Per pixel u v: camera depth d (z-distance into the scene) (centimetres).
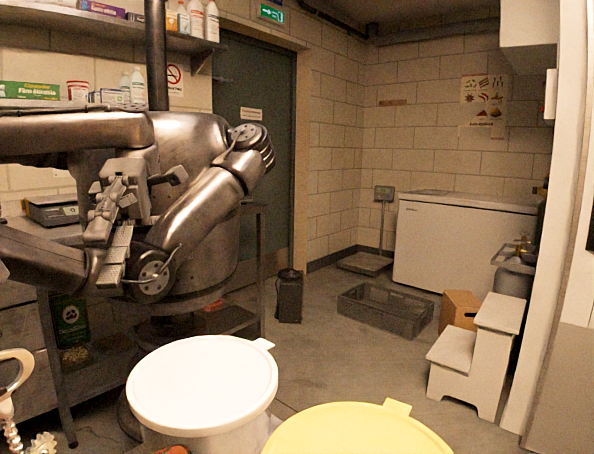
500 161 303.8
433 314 262.9
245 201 196.1
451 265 283.3
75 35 163.6
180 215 67.0
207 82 228.7
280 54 302.6
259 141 78.0
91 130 53.2
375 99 375.8
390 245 388.6
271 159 82.5
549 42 163.1
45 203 136.0
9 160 63.4
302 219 338.3
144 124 56.7
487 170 312.4
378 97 373.2
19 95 131.6
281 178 326.4
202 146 75.5
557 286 126.4
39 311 117.9
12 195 153.8
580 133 114.8
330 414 26.1
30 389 116.2
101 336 181.5
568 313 117.4
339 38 332.9
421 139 349.3
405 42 344.2
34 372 117.0
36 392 117.9
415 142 353.8
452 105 324.3
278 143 316.7
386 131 372.9
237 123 277.5
